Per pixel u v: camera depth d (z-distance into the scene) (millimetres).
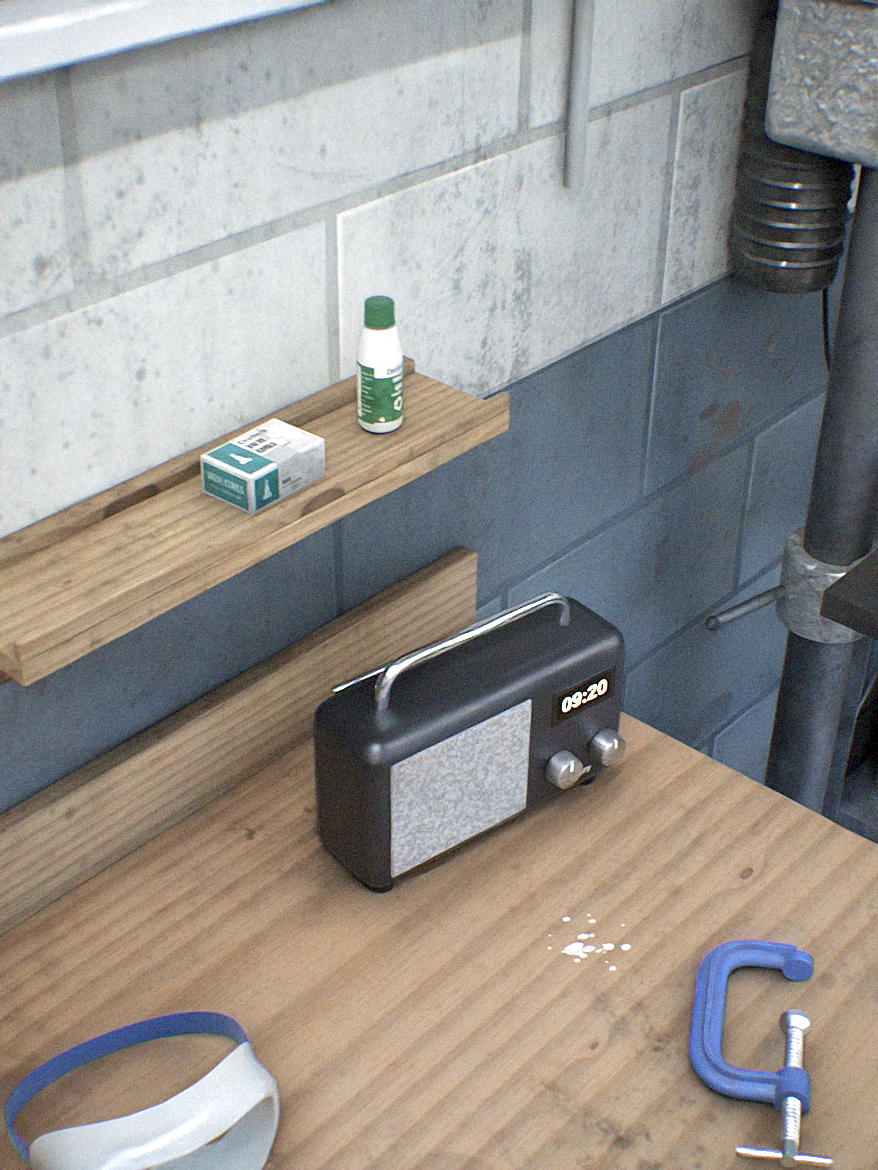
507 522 1548
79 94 994
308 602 1364
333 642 1367
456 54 1240
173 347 1136
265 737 1346
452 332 1370
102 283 1068
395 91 1205
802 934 1209
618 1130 1059
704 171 1573
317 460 1158
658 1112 1071
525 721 1228
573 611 1288
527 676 1222
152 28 947
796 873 1264
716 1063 1079
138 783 1246
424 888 1245
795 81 1450
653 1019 1139
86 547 1087
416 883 1250
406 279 1298
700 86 1512
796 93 1455
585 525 1662
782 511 2013
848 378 1601
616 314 1554
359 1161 1036
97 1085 1083
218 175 1106
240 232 1142
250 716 1320
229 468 1119
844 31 1398
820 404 1978
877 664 2501
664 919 1221
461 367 1399
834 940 1204
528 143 1352
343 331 1265
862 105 1416
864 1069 1103
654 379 1656
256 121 1113
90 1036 1118
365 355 1189
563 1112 1071
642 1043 1120
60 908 1221
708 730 2104
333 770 1190
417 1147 1046
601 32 1364
